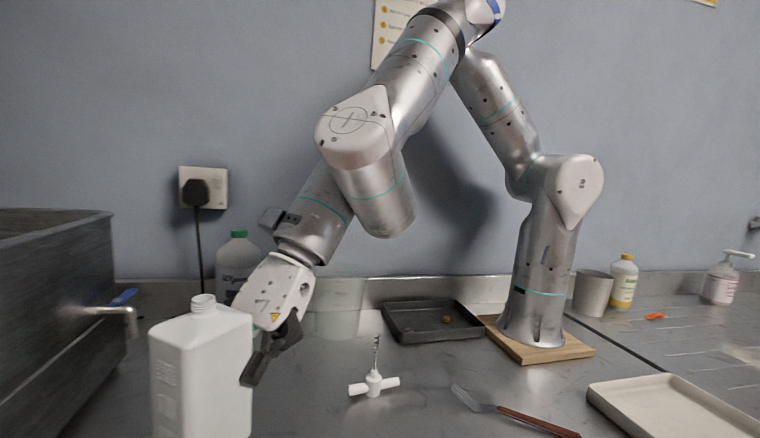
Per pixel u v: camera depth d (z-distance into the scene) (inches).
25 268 13.71
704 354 31.33
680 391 24.76
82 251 17.19
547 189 26.37
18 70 23.13
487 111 26.81
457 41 20.00
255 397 20.29
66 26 23.35
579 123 37.99
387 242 33.97
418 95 17.51
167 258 28.21
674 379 25.20
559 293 27.94
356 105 15.90
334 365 24.26
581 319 36.51
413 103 17.20
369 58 29.66
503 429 19.57
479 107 26.92
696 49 40.77
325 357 25.14
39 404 14.87
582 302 38.01
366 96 16.10
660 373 27.26
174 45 25.26
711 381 26.95
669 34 39.07
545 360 27.04
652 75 39.65
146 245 27.53
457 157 34.29
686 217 46.88
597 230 42.35
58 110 24.13
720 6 40.38
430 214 34.75
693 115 43.03
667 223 46.00
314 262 19.85
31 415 14.47
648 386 24.80
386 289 34.20
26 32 22.86
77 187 25.37
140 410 18.59
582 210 26.16
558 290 27.83
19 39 22.84
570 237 26.98
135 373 21.48
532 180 28.04
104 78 24.48
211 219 28.59
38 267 14.36
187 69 25.81
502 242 38.26
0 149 23.71
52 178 24.83
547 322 28.23
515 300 29.51
